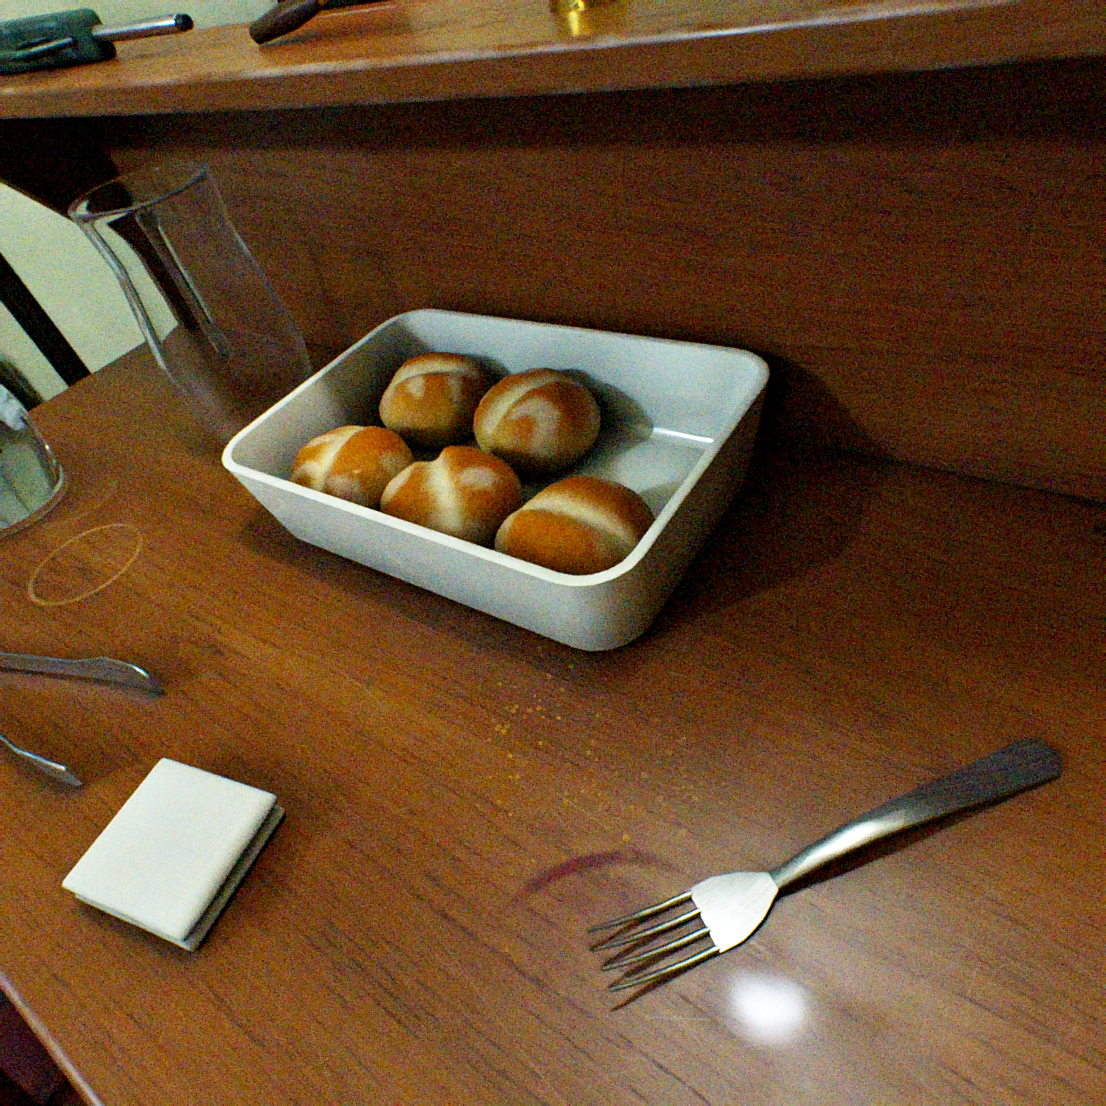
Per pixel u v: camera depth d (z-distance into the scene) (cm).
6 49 52.1
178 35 53.7
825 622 36.8
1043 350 35.0
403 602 43.9
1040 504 39.3
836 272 38.0
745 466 43.1
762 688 34.9
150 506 57.1
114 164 69.6
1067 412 36.3
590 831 31.7
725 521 43.2
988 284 34.4
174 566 51.0
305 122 52.0
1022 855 27.6
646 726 34.7
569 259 47.1
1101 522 37.7
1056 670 32.5
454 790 34.4
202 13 56.9
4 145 64.5
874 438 43.4
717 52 23.8
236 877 32.7
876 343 39.4
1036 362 35.5
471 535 41.3
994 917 26.4
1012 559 37.2
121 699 43.0
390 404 51.5
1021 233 32.3
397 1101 26.2
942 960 25.8
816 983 26.1
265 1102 27.0
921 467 43.1
